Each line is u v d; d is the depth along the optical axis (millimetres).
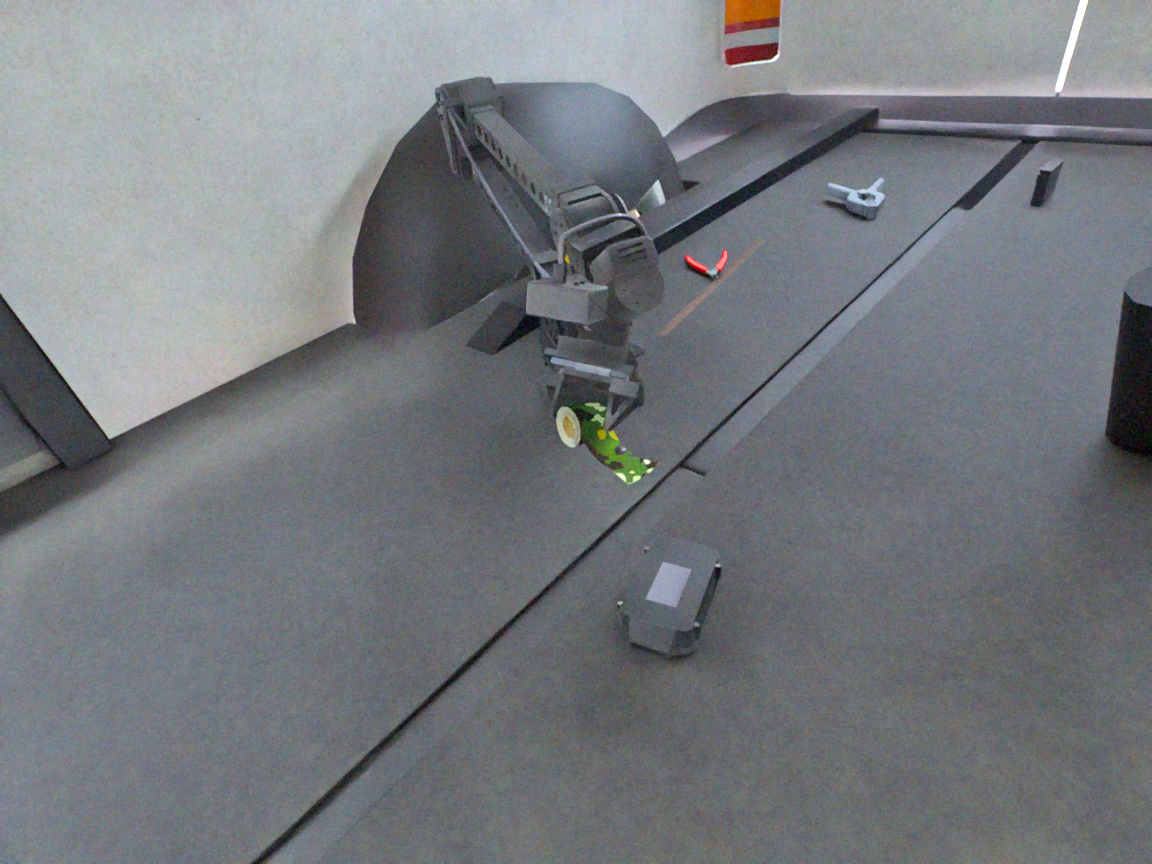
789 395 901
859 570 646
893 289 1112
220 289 1236
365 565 739
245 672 641
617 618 636
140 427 1076
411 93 1397
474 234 1251
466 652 627
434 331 1209
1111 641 553
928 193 1458
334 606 696
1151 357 622
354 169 1365
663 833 477
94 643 697
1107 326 938
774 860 455
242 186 1209
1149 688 517
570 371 683
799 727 527
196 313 1215
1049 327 955
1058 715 509
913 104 2019
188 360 1223
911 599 611
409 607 681
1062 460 733
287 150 1246
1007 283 1078
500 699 582
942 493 715
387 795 526
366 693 604
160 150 1100
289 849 509
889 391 879
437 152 1269
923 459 763
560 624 639
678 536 714
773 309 1109
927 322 1011
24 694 654
